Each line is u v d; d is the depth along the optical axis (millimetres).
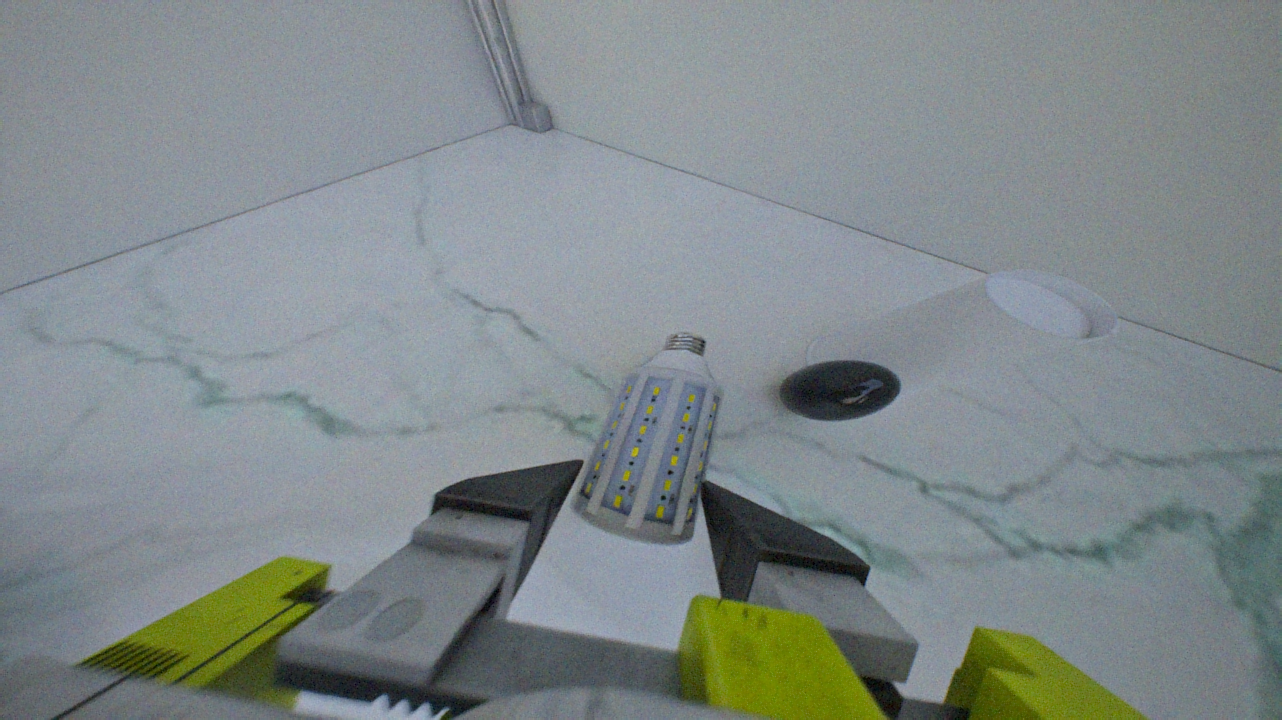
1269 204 144
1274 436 168
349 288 212
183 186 224
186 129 208
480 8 256
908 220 234
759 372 183
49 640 113
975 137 178
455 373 178
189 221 238
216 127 216
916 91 175
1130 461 159
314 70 229
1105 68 138
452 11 259
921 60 165
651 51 232
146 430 156
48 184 188
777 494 146
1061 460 158
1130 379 186
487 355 185
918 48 162
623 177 300
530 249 239
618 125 304
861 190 234
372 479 146
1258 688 114
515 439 158
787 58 193
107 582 123
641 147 311
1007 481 152
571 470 99
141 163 205
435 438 157
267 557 128
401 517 138
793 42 186
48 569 125
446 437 158
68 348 181
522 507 61
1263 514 146
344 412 164
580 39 253
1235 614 125
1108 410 174
